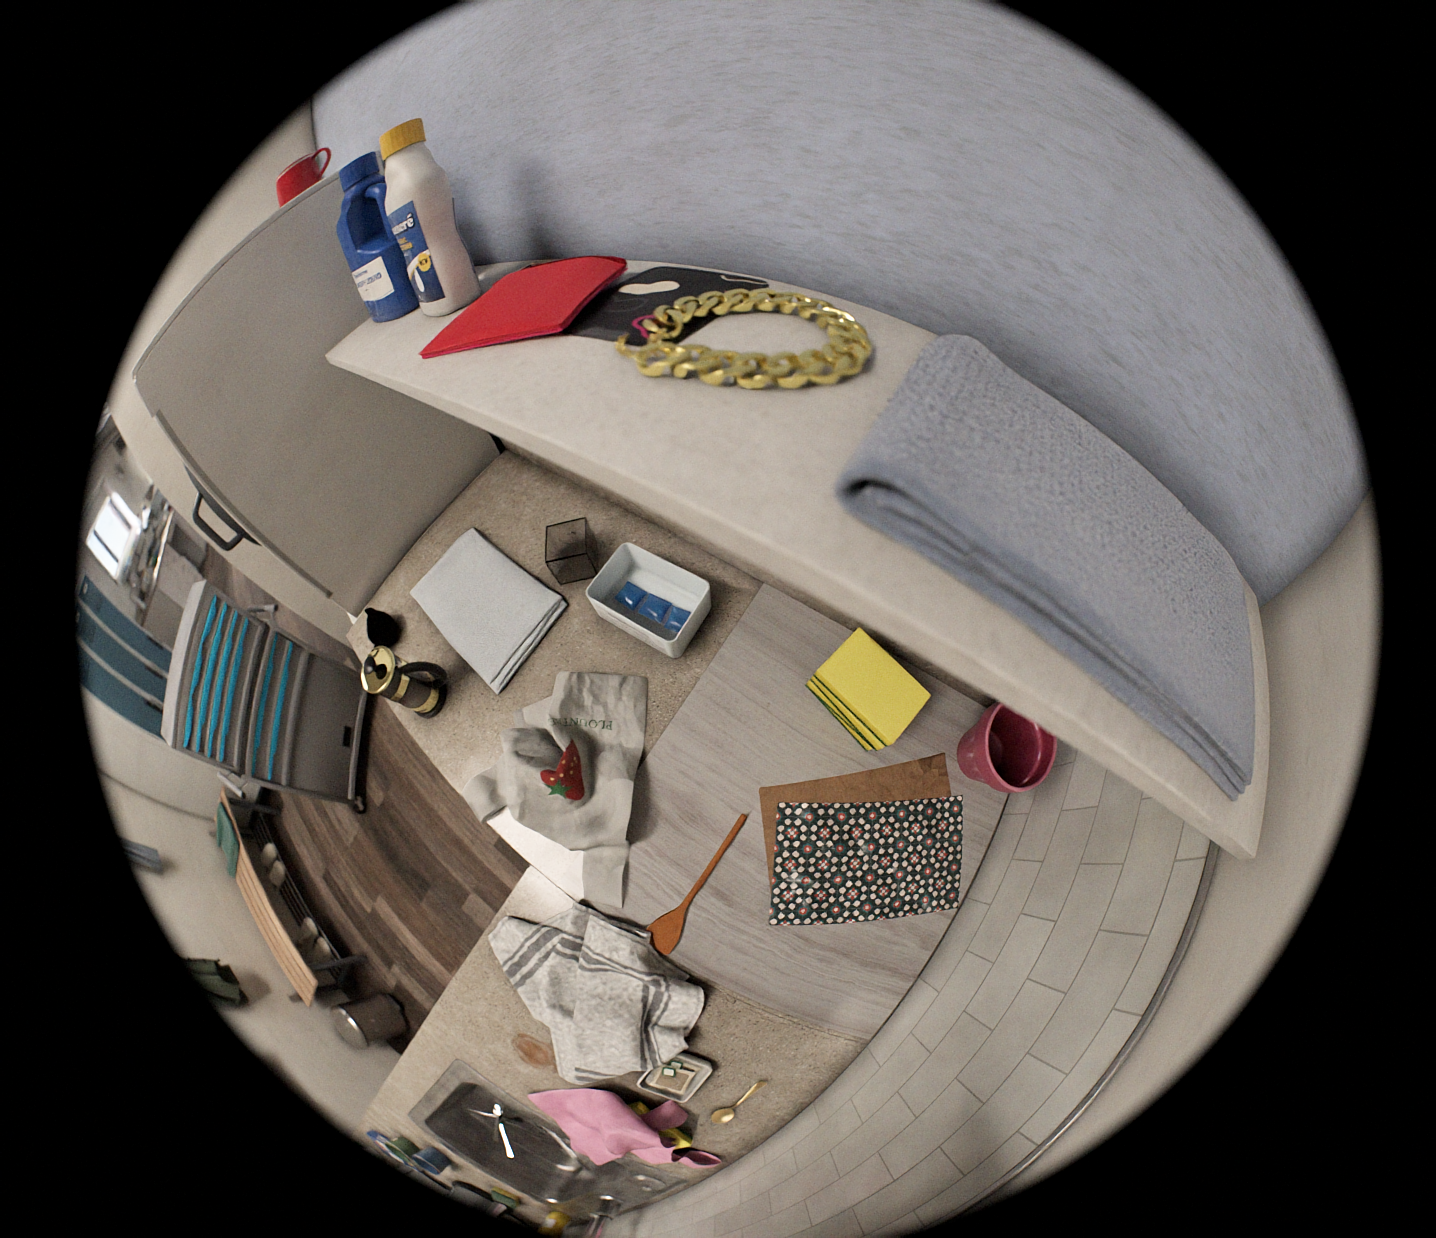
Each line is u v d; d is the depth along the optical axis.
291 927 0.666
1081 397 0.209
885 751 0.576
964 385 0.171
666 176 0.227
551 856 0.501
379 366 0.264
